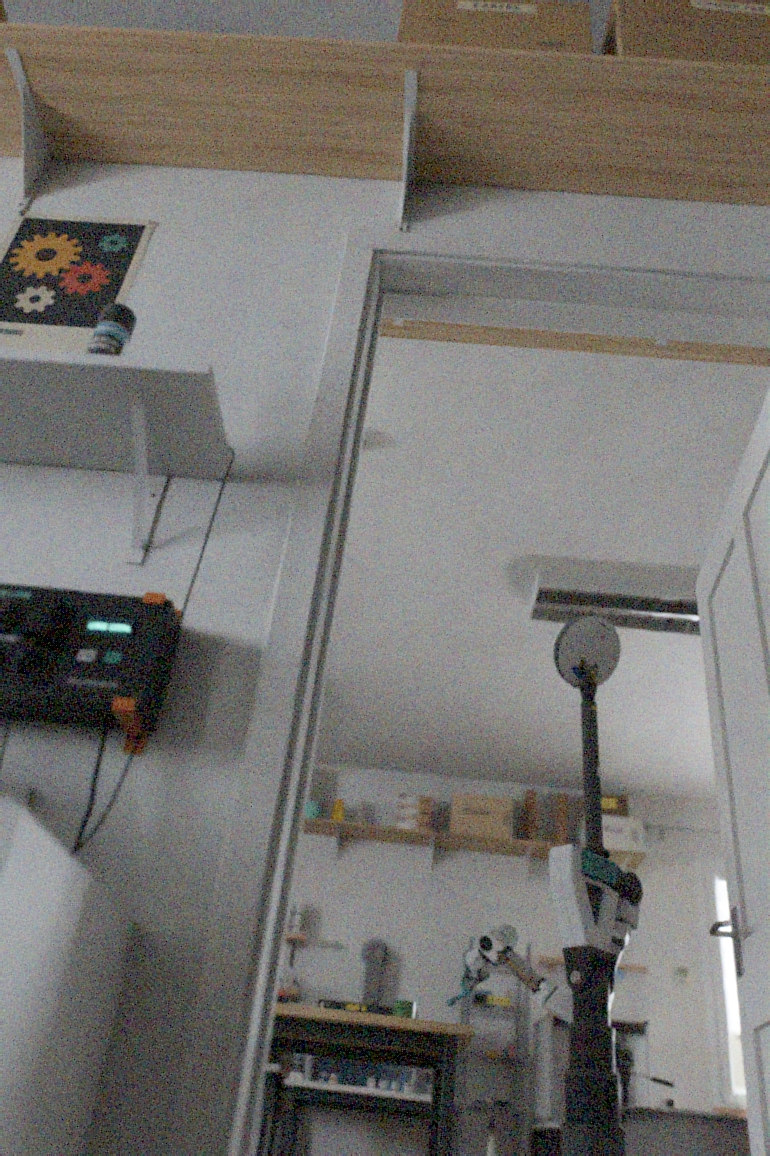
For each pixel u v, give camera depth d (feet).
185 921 3.584
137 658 3.921
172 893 3.644
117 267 5.802
